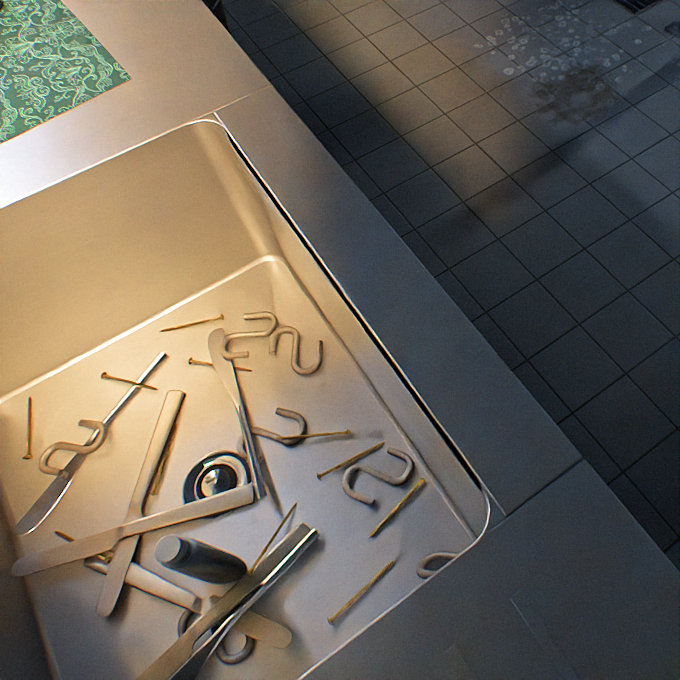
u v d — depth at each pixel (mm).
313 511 671
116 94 676
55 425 735
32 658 582
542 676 372
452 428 458
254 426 726
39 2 775
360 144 1868
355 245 553
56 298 703
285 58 2103
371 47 2120
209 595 630
